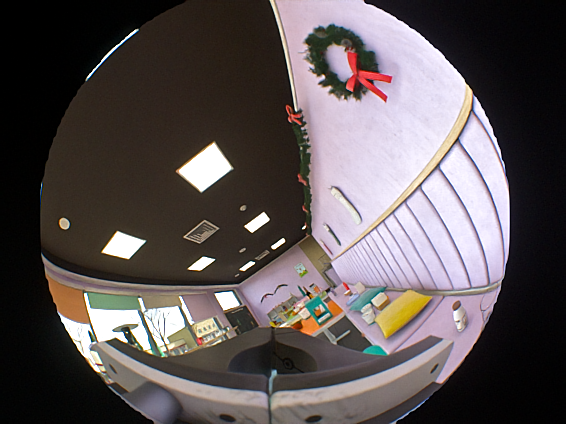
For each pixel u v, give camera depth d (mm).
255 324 6919
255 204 3676
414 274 917
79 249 1461
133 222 2005
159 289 3596
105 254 1957
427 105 372
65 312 676
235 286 8045
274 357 65
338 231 2370
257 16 846
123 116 1011
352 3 158
